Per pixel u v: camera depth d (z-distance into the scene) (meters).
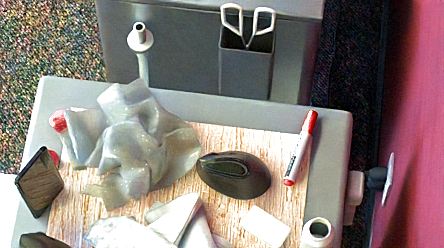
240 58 2.294
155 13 2.295
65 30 3.155
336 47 3.109
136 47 2.317
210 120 2.036
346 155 2.004
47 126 2.037
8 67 3.110
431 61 1.975
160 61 2.459
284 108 2.042
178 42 2.380
